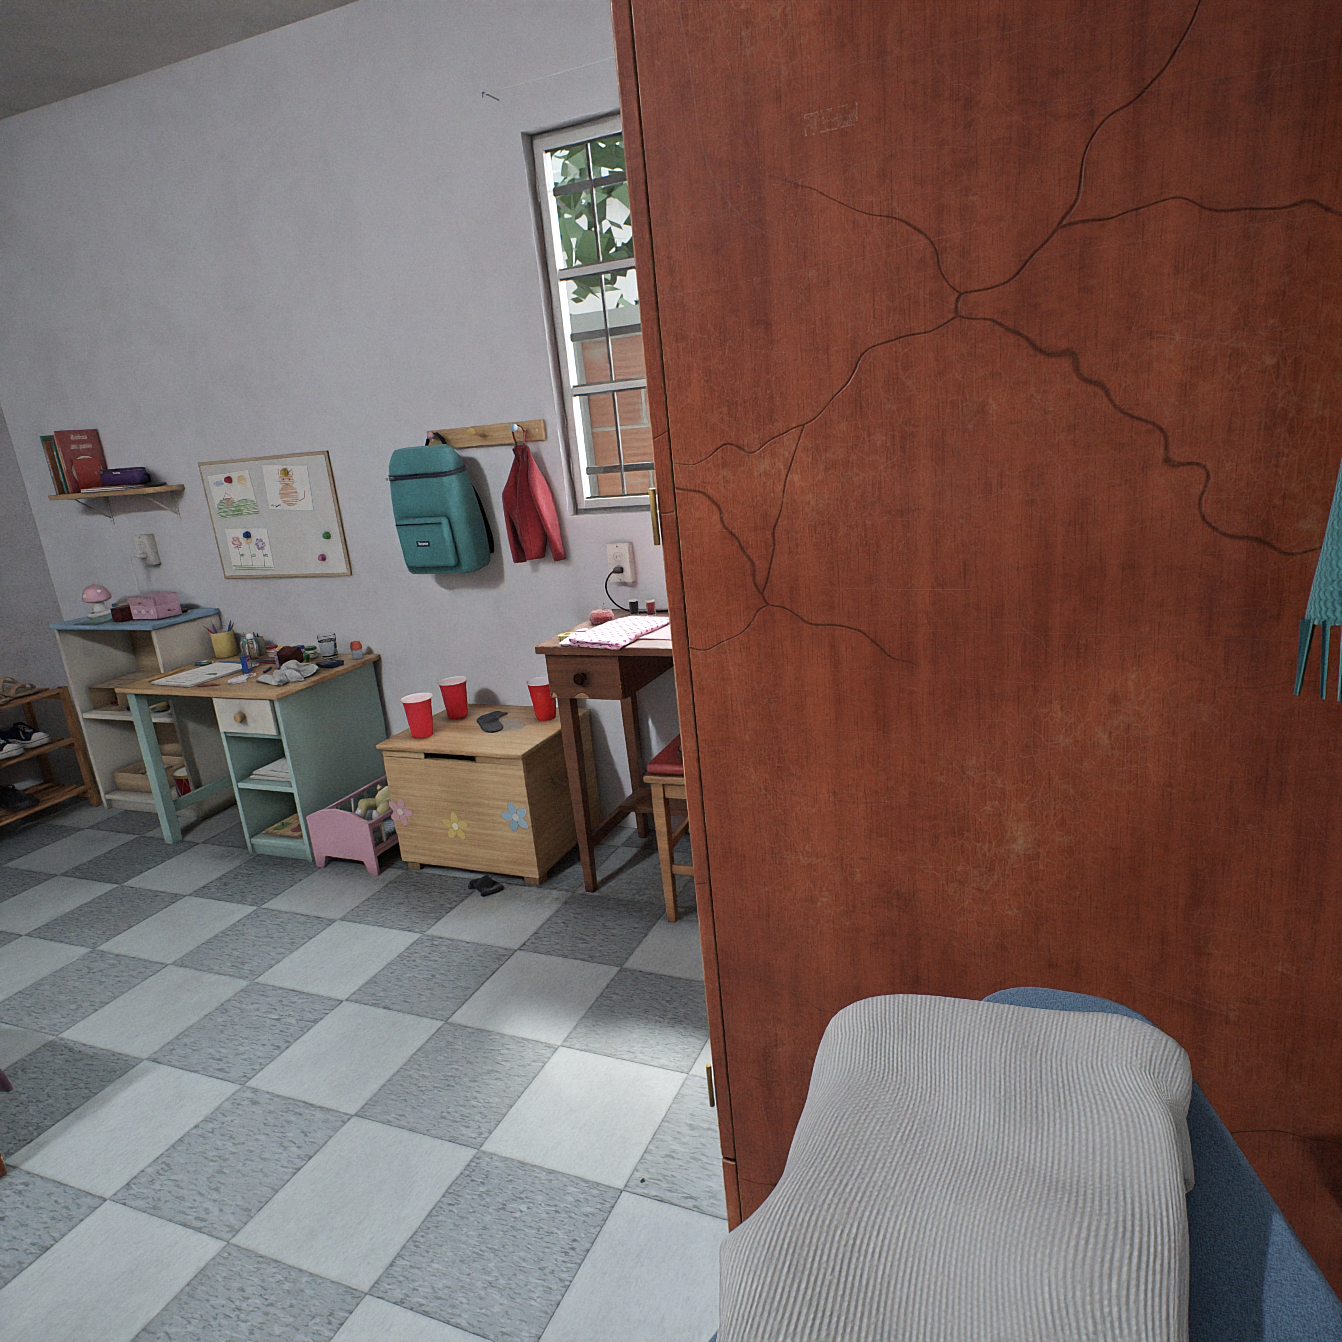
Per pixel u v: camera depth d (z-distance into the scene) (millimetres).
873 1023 607
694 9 689
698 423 776
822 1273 453
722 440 772
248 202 2927
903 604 750
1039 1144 512
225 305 3078
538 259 2604
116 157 3084
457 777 2685
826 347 718
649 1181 1614
